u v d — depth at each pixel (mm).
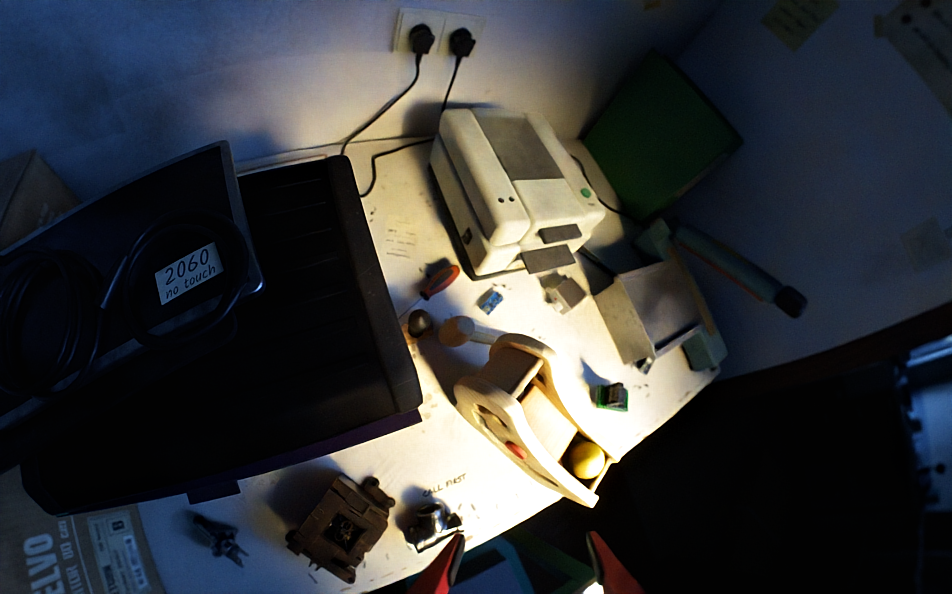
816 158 407
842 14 237
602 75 608
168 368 128
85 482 86
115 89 210
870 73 246
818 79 340
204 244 150
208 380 143
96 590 100
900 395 964
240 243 149
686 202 721
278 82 371
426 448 389
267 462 170
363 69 423
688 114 511
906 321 294
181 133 343
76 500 81
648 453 1317
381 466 362
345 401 171
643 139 624
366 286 197
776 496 1381
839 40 267
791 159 456
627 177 697
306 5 284
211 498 145
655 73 536
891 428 987
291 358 167
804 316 509
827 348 465
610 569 93
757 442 1619
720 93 542
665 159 593
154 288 129
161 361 128
